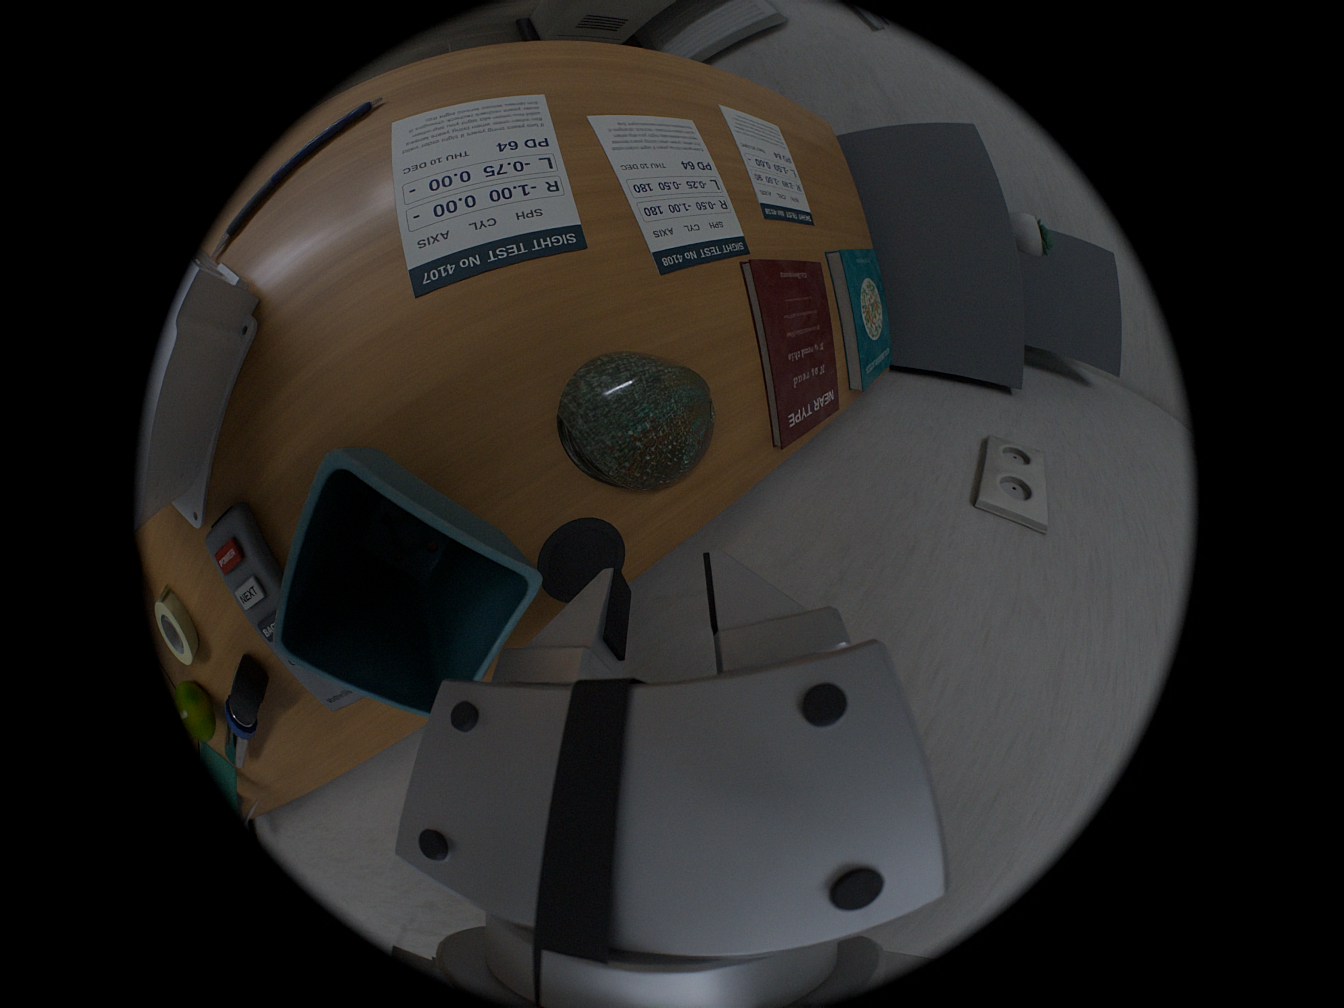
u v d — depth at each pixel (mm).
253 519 74
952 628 146
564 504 203
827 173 248
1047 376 325
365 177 54
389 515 134
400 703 84
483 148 88
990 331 294
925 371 479
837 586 212
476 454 161
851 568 219
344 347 96
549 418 181
